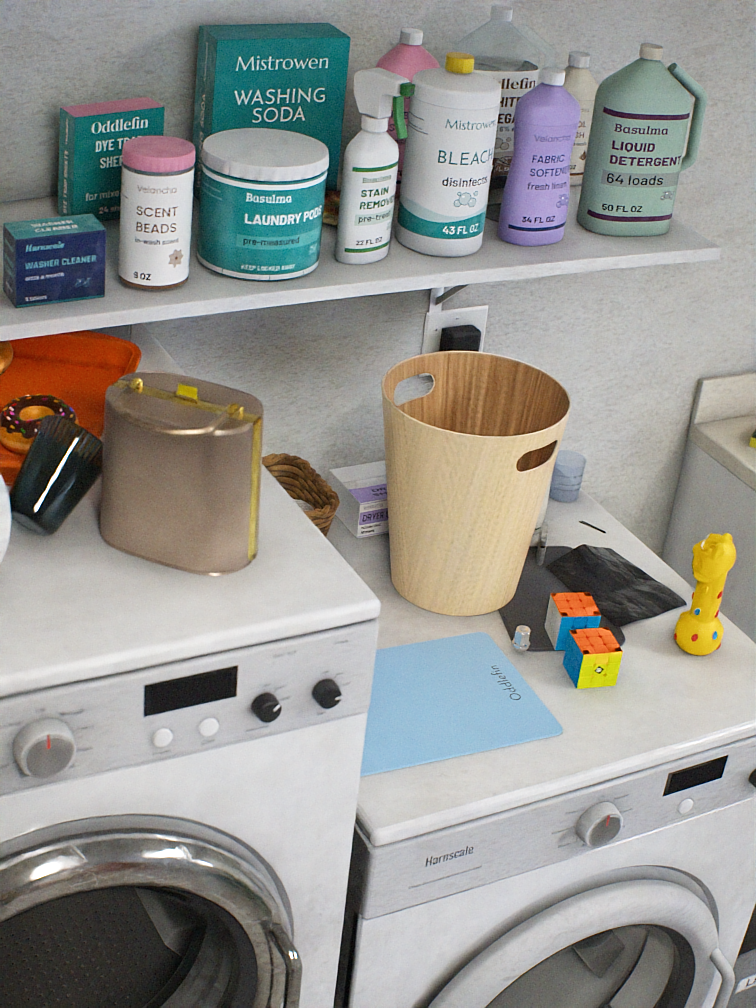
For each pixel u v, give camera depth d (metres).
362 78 1.934
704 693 2.101
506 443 2.029
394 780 1.891
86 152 2.013
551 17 2.377
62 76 2.068
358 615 1.619
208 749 1.623
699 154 2.650
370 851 1.825
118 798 1.597
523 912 2.040
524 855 1.957
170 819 1.656
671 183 2.198
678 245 2.213
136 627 1.543
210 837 1.698
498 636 2.172
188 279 1.935
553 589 2.283
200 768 1.629
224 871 1.663
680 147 2.174
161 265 1.875
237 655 1.571
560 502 2.505
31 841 1.582
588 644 2.076
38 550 1.642
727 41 2.556
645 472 2.974
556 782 1.918
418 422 2.039
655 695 2.087
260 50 2.058
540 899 2.042
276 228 1.913
